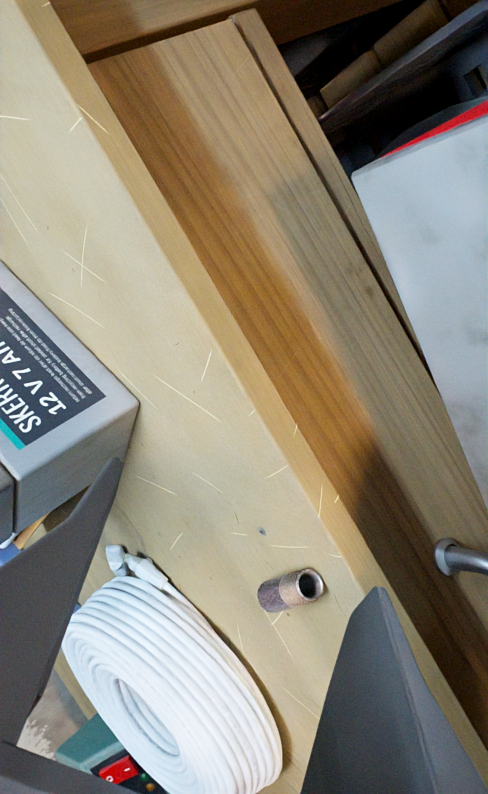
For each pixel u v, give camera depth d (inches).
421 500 17.76
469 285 10.13
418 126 35.16
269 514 15.77
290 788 22.19
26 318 17.48
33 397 16.40
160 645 19.18
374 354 17.84
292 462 14.59
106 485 6.60
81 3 15.46
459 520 18.27
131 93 15.69
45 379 16.71
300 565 15.92
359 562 14.98
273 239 16.91
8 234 17.50
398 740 6.38
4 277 17.99
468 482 18.67
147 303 15.04
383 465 17.35
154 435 17.44
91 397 16.75
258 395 14.47
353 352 17.52
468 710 17.31
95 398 16.76
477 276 9.98
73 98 13.60
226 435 15.42
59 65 13.57
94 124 13.72
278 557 16.36
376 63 39.53
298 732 19.96
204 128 16.49
